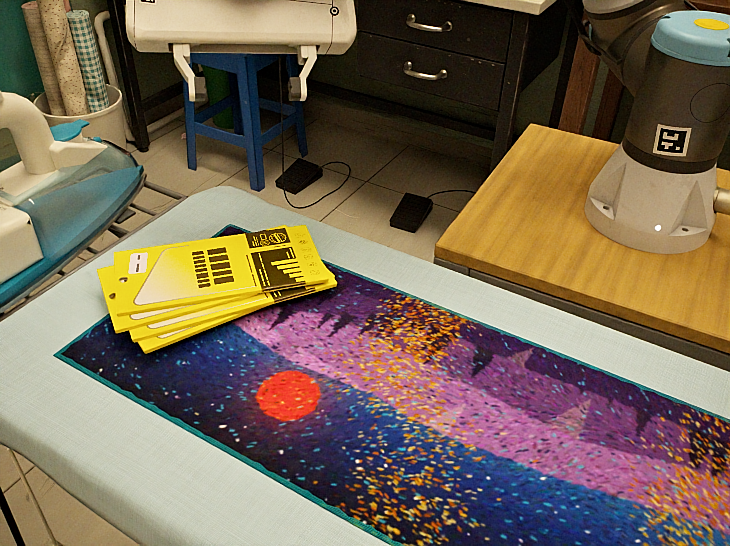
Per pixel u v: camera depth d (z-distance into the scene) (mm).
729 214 675
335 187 2272
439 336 566
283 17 602
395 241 2038
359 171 2360
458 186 2295
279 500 443
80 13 1923
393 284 619
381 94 2454
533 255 672
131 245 652
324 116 2642
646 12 667
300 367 535
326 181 2301
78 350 545
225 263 597
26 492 1348
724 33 583
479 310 593
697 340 599
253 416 496
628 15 671
